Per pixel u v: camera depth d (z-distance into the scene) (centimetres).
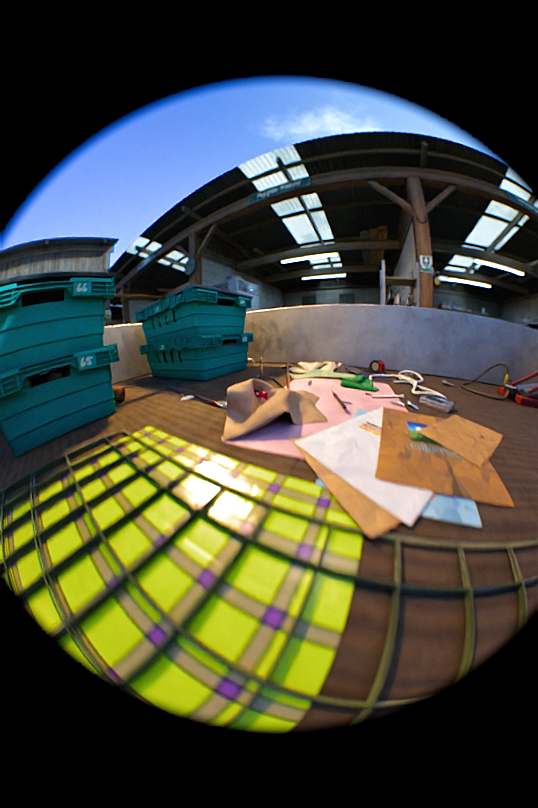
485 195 66.8
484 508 12.6
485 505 12.9
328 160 129.1
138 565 9.6
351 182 140.1
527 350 49.5
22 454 19.2
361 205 203.4
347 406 43.6
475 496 14.2
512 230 99.9
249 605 8.7
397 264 278.3
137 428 34.8
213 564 11.6
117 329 83.4
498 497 12.9
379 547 12.4
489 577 6.2
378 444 26.9
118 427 35.0
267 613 8.2
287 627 7.3
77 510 12.6
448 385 61.7
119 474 20.6
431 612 6.2
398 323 80.9
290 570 11.4
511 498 12.0
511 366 57.3
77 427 33.5
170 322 74.5
